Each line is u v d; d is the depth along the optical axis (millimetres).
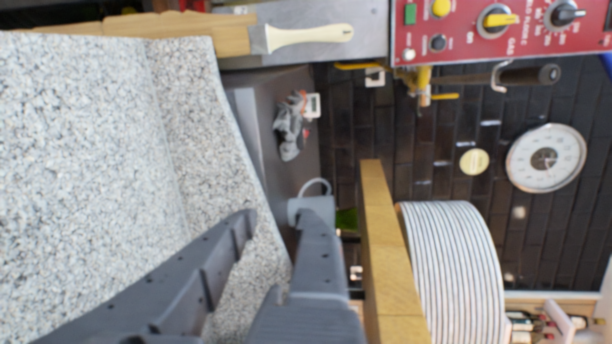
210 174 555
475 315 489
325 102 1574
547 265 1775
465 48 517
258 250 604
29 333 306
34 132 317
